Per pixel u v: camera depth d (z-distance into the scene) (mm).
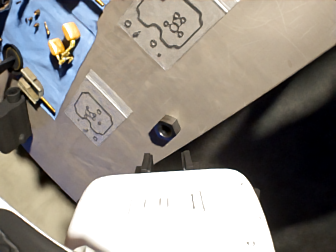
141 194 146
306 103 1182
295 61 267
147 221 121
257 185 1590
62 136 542
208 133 1542
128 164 491
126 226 117
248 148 1475
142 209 132
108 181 165
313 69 1079
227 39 290
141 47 345
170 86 359
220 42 296
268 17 255
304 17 236
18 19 415
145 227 115
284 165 1425
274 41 267
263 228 111
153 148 438
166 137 389
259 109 1318
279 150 1390
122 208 132
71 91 452
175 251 98
